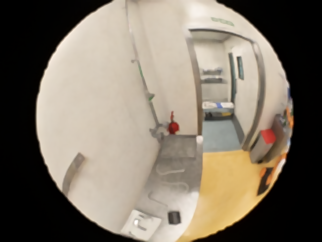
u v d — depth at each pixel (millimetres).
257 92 673
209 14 252
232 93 2580
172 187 460
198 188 404
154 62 852
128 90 514
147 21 526
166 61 825
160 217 245
